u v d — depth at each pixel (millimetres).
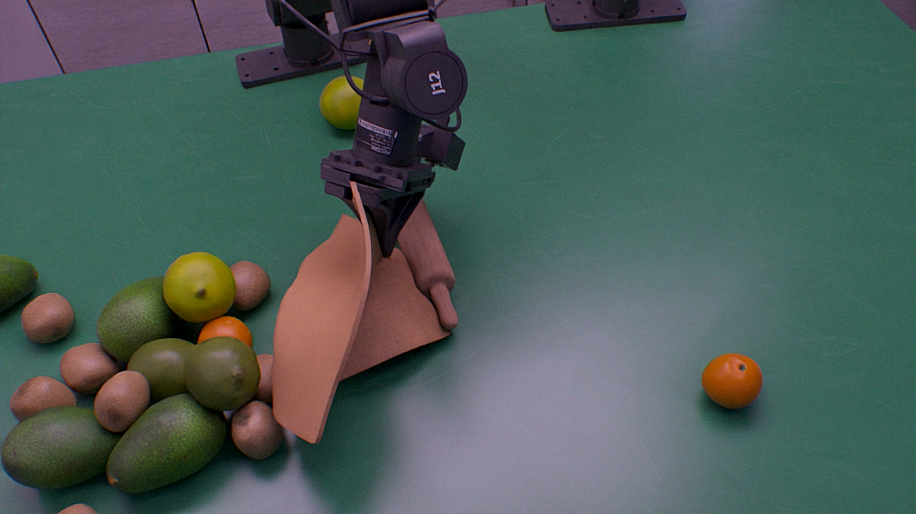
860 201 862
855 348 732
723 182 887
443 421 690
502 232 842
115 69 1062
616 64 1044
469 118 974
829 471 650
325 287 687
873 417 683
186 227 858
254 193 892
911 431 673
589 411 693
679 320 758
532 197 877
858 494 637
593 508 634
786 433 675
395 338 703
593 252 820
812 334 744
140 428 622
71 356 696
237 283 754
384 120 656
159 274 812
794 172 895
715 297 776
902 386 703
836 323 752
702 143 933
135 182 908
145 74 1053
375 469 661
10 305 769
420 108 594
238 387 627
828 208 855
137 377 644
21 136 970
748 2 1141
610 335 748
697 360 727
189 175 915
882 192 870
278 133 963
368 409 700
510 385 713
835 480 645
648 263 808
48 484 623
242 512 638
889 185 878
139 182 908
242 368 630
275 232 849
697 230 838
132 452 613
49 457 613
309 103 1002
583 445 671
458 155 781
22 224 866
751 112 970
